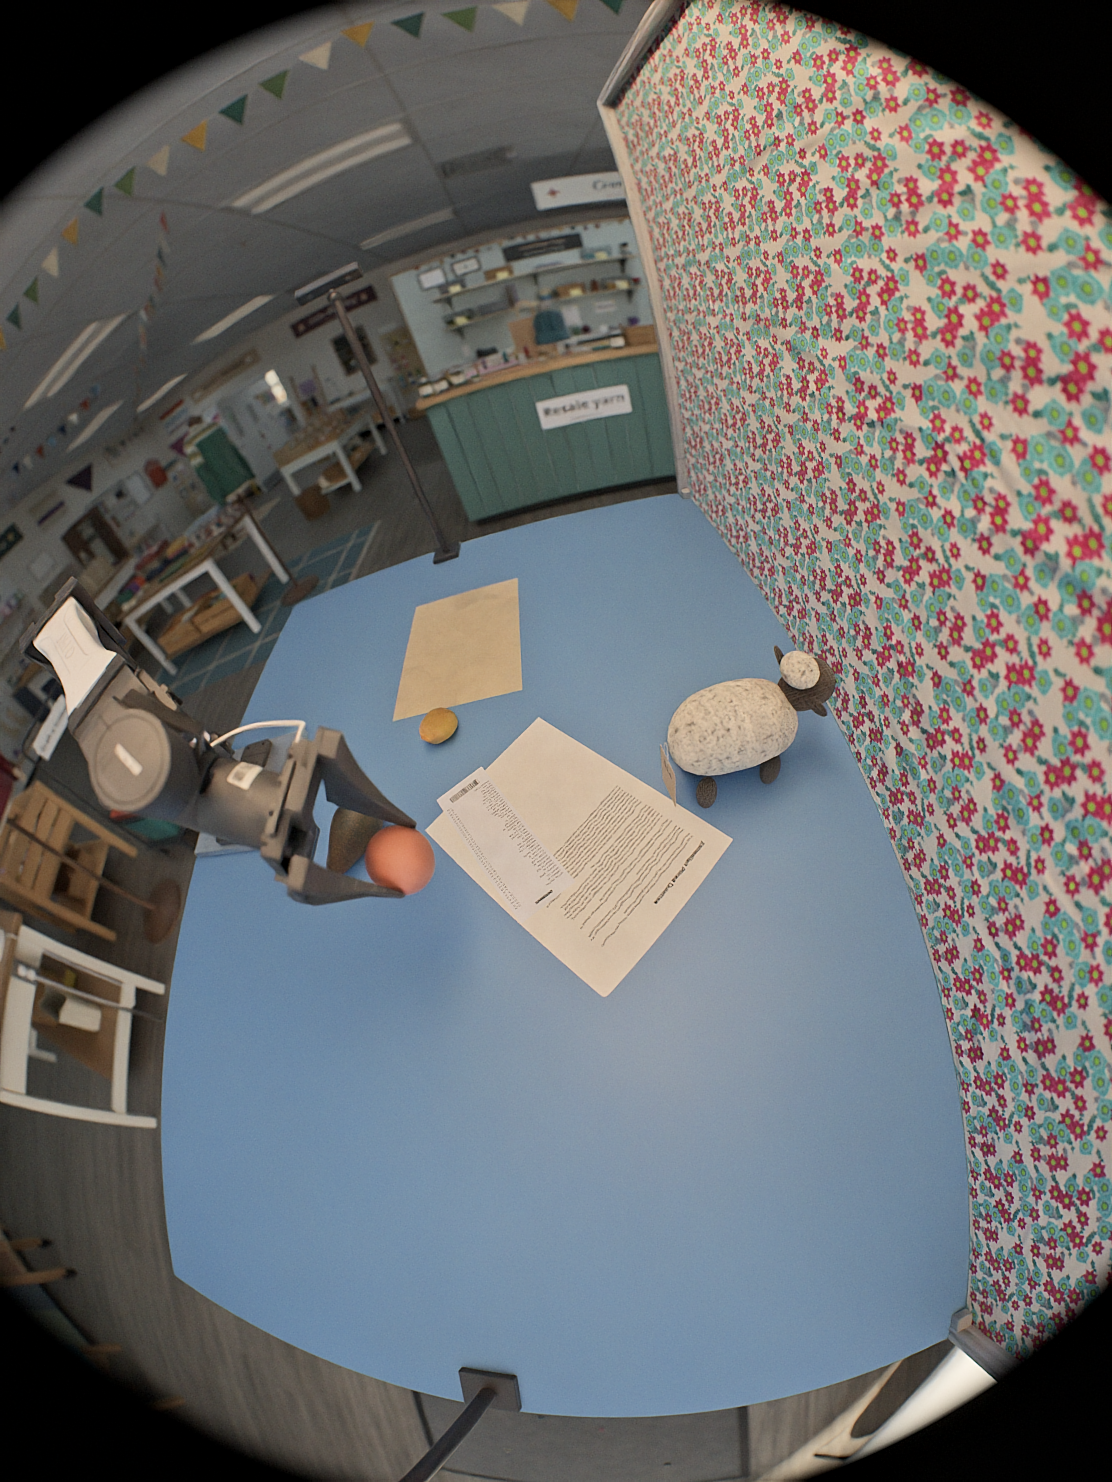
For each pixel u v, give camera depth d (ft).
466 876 1.682
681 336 1.858
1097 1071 0.292
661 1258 0.748
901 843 1.261
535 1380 0.461
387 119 2.265
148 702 0.712
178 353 10.055
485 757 1.991
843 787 1.504
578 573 2.636
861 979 1.116
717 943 1.329
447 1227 0.908
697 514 2.783
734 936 1.326
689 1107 1.046
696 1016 1.211
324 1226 0.908
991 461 0.520
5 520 8.697
